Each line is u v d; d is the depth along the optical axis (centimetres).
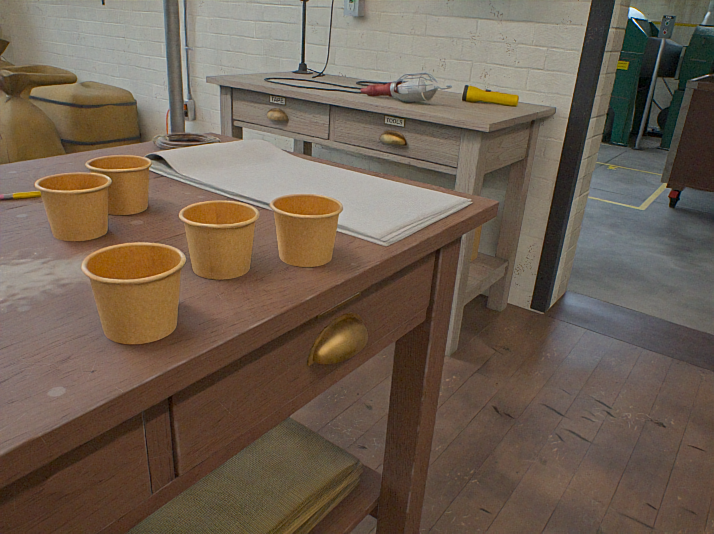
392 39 232.2
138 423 46.0
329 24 247.4
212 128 309.1
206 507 90.8
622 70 552.1
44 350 42.3
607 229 331.1
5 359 40.9
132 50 329.2
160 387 41.1
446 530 129.6
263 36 270.4
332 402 169.4
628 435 163.9
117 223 66.9
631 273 273.5
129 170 66.9
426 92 180.0
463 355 197.6
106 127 315.5
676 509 139.3
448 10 215.2
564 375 190.1
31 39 388.4
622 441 161.3
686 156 354.8
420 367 90.3
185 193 78.8
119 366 41.1
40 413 36.0
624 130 566.7
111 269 46.2
